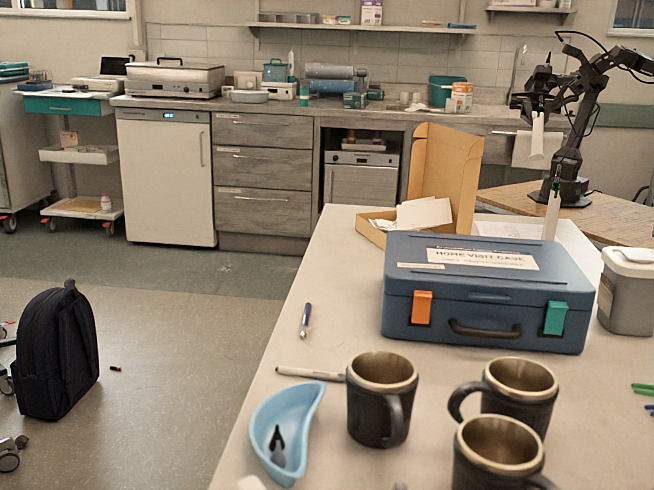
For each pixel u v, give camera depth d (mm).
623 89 3538
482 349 1041
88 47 3836
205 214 3522
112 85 3571
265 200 3432
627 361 1018
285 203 3424
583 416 868
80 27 3798
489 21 3498
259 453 719
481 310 1018
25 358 1941
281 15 3550
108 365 2397
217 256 3544
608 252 1114
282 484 710
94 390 2234
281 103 3353
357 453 777
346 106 3232
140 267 3350
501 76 3596
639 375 978
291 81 3504
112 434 2002
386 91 3688
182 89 3362
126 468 1853
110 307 2877
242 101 3307
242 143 3331
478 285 1003
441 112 3212
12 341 2336
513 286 998
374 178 3353
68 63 3889
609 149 3666
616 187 3741
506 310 1012
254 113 3266
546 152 3079
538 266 1085
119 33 3781
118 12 3776
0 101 3528
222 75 3597
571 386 941
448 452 785
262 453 719
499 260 1106
